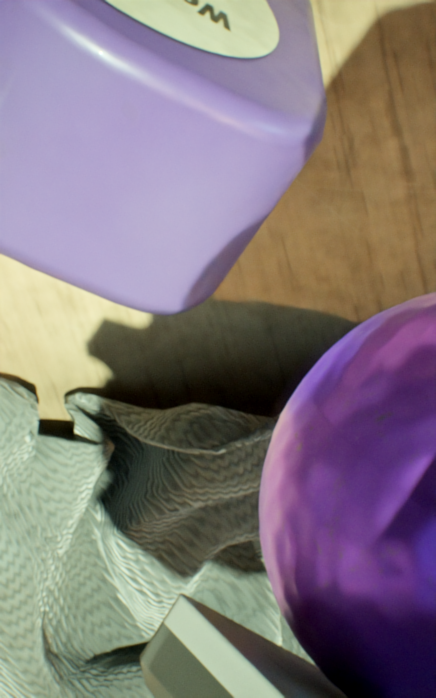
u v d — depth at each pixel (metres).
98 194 0.237
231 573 0.347
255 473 0.317
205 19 0.247
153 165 0.235
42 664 0.327
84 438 0.333
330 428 0.150
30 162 0.234
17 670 0.328
